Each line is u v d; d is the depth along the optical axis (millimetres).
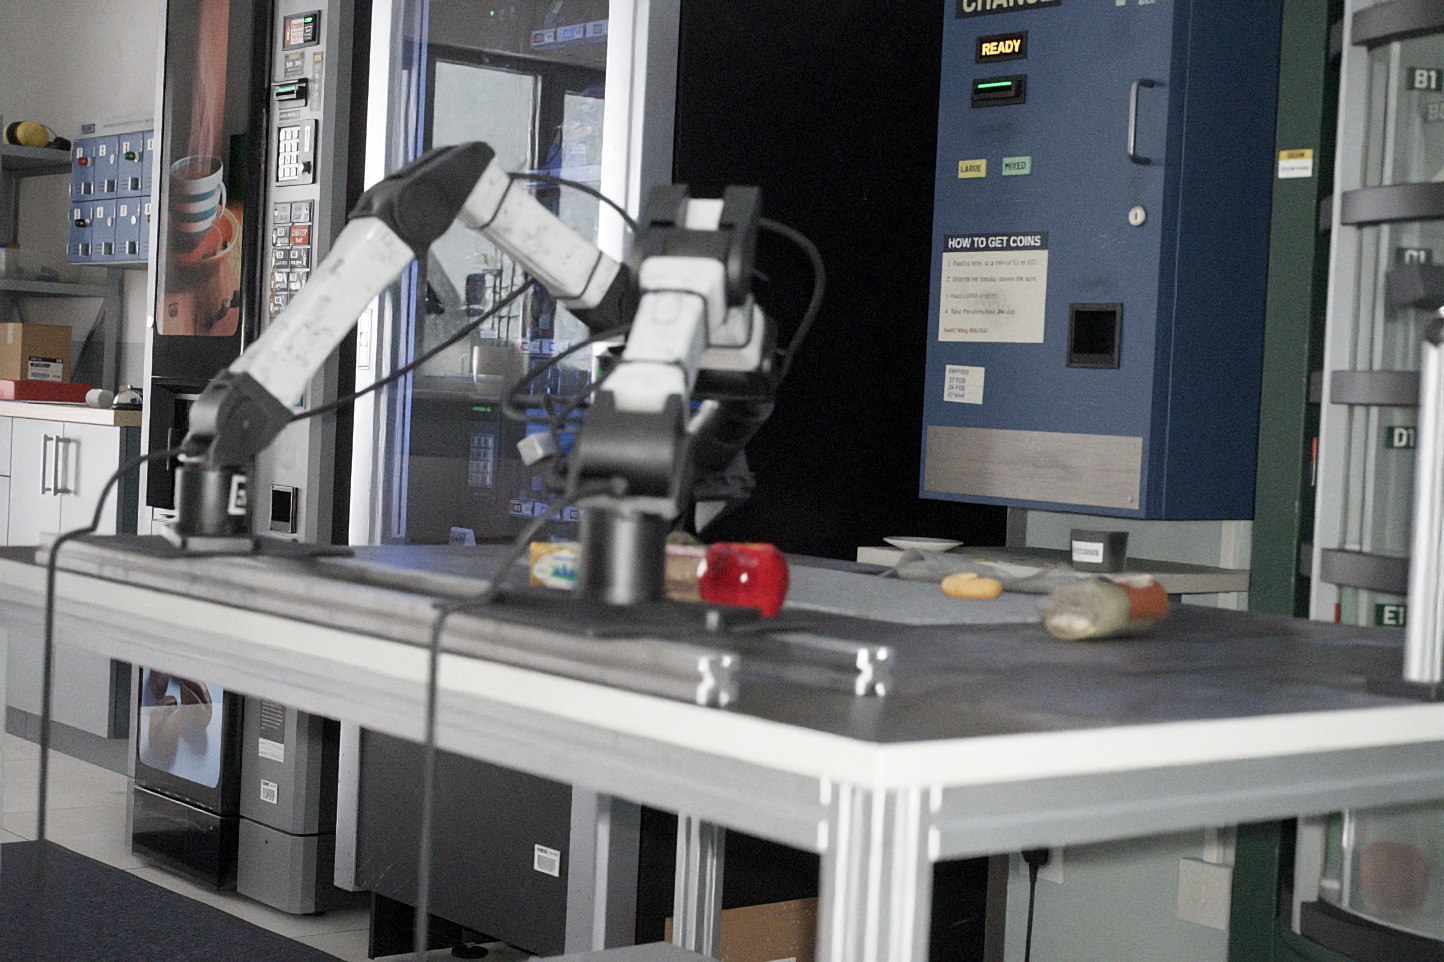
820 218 3550
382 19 3861
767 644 1619
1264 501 2701
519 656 1616
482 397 3964
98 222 6472
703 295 1806
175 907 4315
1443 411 1693
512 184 2273
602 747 1537
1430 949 2314
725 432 2184
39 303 7308
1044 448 3130
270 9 4387
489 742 1639
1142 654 1911
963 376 3251
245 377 2135
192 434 2180
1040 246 3142
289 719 4292
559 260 2311
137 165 6286
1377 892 2528
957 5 3273
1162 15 2986
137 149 6288
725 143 3425
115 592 2093
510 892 3535
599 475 1657
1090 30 3080
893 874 1340
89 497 5756
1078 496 3081
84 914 4224
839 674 1562
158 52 4762
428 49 3919
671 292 1805
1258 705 1600
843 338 3594
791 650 1599
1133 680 1716
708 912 3046
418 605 1719
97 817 5183
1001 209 3201
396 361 3886
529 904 3496
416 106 3874
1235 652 1966
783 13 3481
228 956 3970
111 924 4158
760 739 1395
